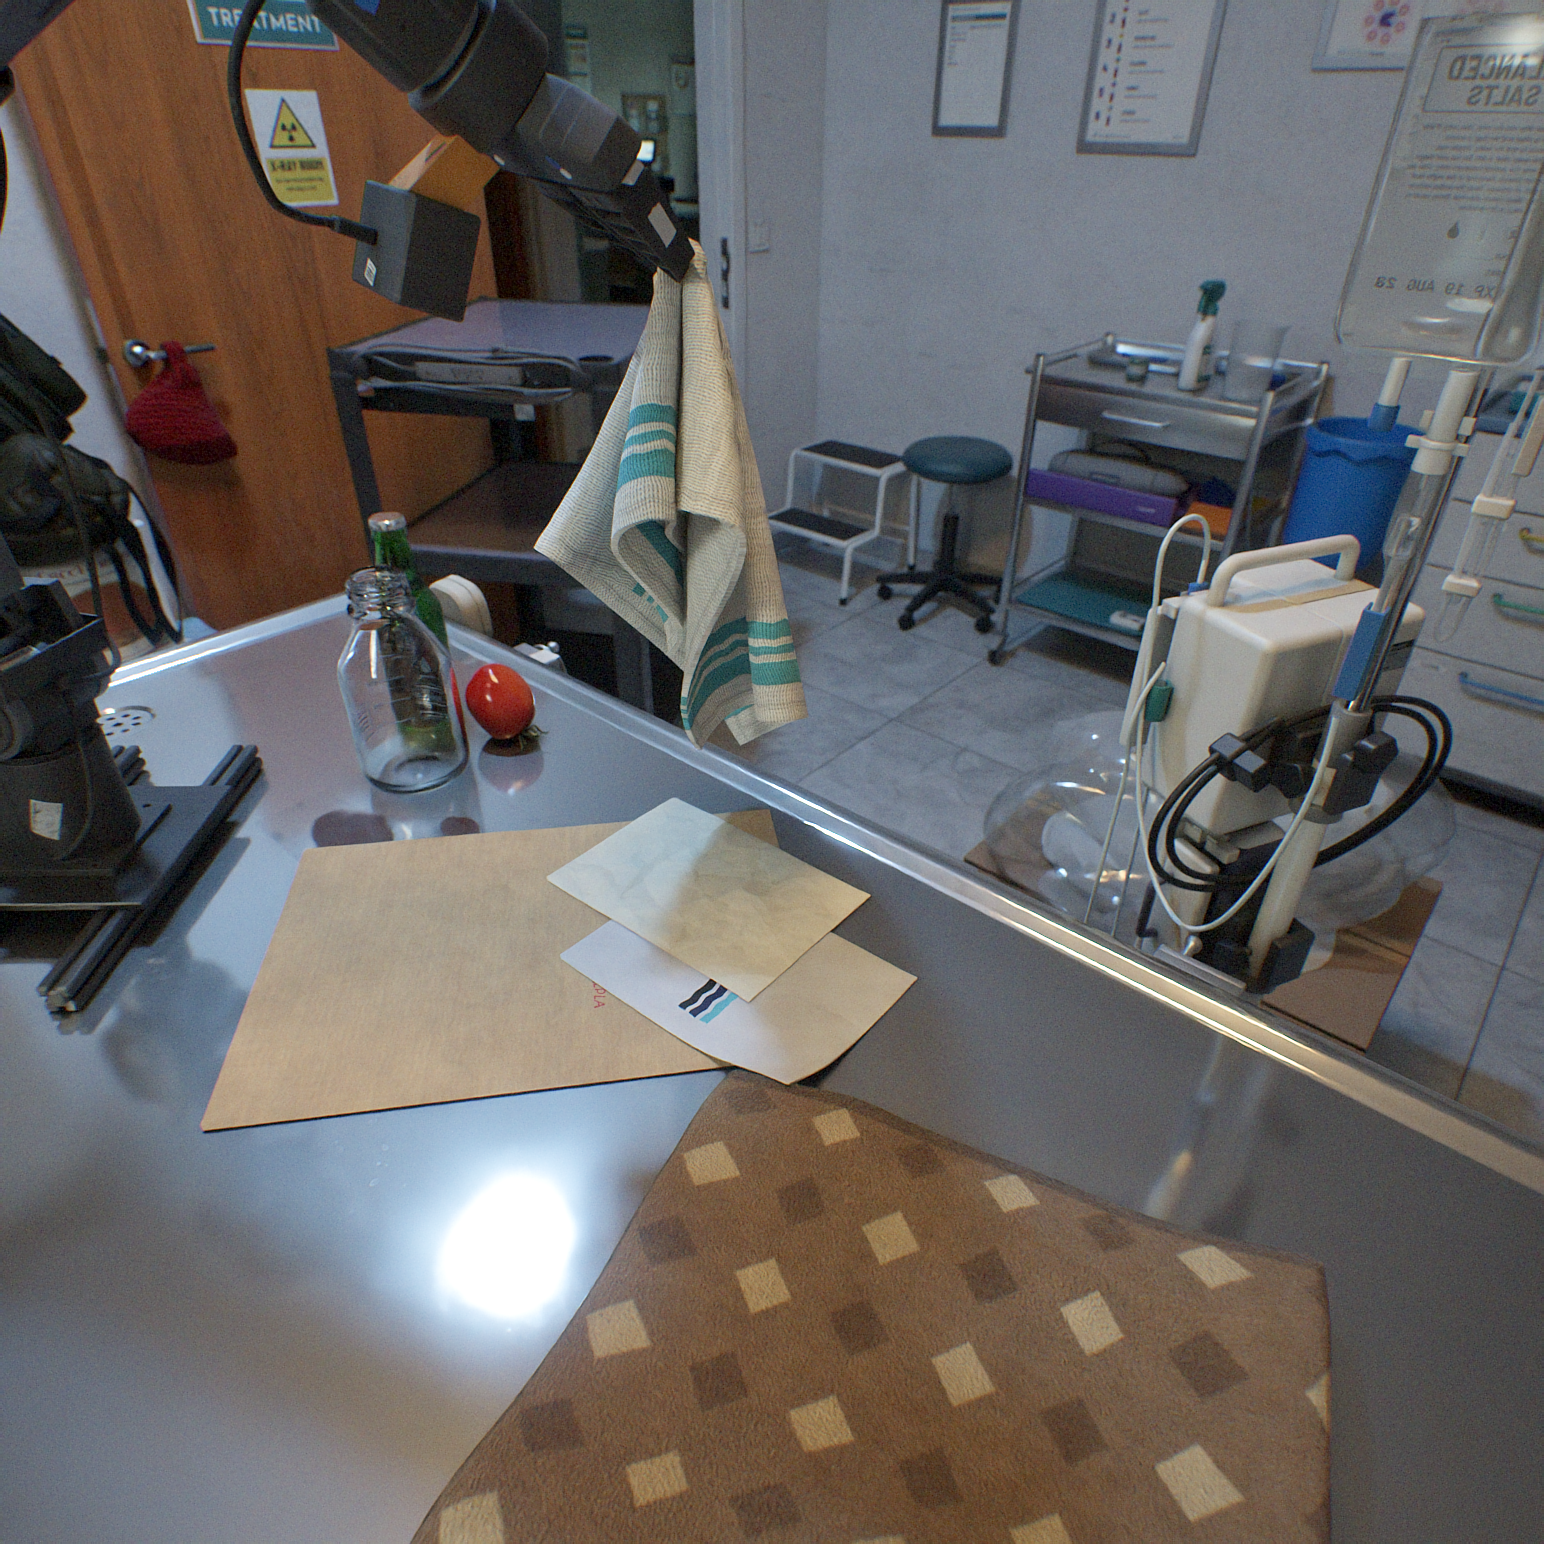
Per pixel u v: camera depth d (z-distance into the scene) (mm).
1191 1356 418
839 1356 423
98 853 686
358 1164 524
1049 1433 399
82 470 1523
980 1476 386
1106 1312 437
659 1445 391
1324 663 723
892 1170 493
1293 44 2415
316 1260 480
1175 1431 397
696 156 8936
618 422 591
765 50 2997
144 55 1800
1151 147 2692
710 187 3104
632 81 8185
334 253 2181
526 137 446
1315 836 752
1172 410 2485
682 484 562
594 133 435
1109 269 2899
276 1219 498
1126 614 2865
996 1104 559
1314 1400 395
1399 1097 556
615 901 696
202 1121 543
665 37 8268
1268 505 2683
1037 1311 439
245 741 875
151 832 717
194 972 640
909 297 3345
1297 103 2457
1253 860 815
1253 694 715
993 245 3089
